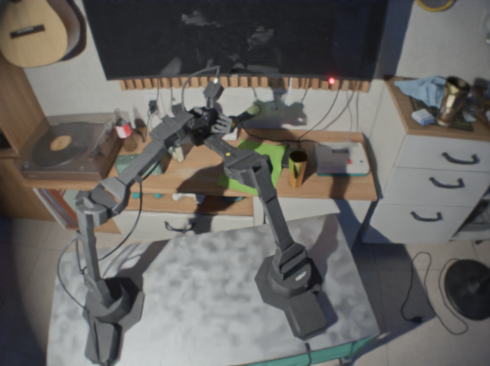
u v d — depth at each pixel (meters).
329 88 1.267
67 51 1.045
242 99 1.357
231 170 0.827
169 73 1.081
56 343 0.874
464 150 1.016
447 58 1.102
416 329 1.320
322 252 1.075
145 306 0.966
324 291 0.984
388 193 1.225
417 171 1.119
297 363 1.075
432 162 1.077
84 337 0.893
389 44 1.100
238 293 0.991
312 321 0.871
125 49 1.011
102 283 0.829
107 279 0.940
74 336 0.893
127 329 0.907
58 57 1.048
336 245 1.090
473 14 0.938
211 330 0.915
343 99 1.314
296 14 0.892
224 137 1.398
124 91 1.354
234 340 0.894
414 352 1.252
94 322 0.875
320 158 1.245
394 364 1.228
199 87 1.323
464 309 1.330
